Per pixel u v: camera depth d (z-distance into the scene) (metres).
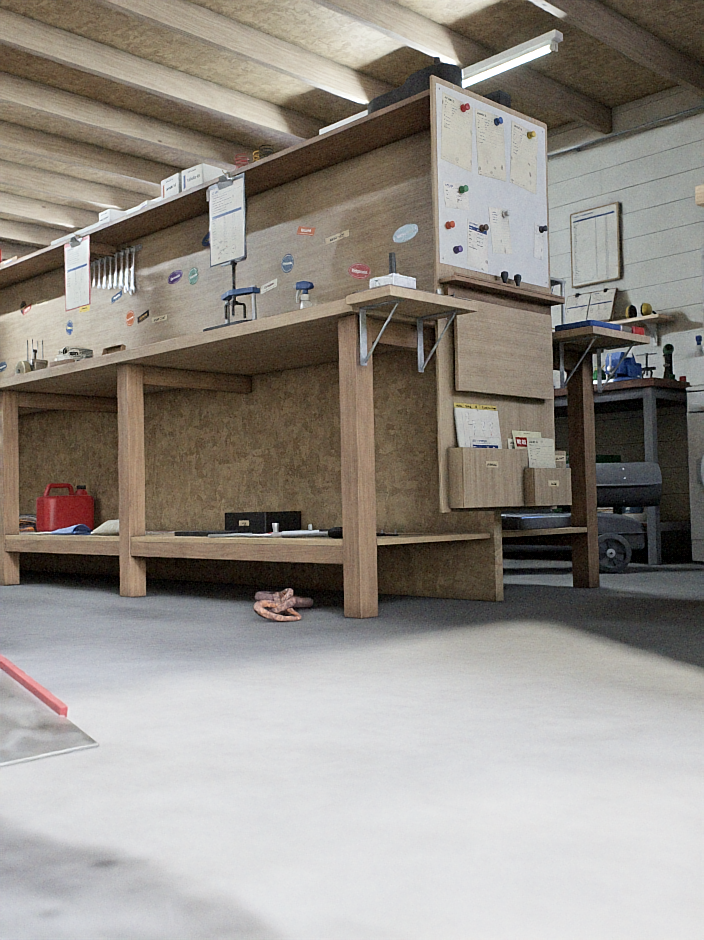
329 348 3.436
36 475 5.431
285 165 3.760
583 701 1.590
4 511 4.385
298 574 3.885
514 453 3.156
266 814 1.043
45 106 5.279
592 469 3.651
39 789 1.160
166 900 0.824
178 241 4.491
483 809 1.045
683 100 5.445
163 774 1.210
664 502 5.492
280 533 3.136
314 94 5.464
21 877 0.885
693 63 5.154
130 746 1.356
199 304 4.372
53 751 1.317
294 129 5.680
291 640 2.377
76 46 4.737
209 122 5.828
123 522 3.687
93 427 5.008
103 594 3.800
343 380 2.854
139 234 4.661
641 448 5.594
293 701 1.637
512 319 3.223
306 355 3.585
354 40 4.847
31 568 5.460
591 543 3.626
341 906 0.803
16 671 1.528
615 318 5.721
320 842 0.954
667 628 2.460
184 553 3.416
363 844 0.945
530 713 1.508
